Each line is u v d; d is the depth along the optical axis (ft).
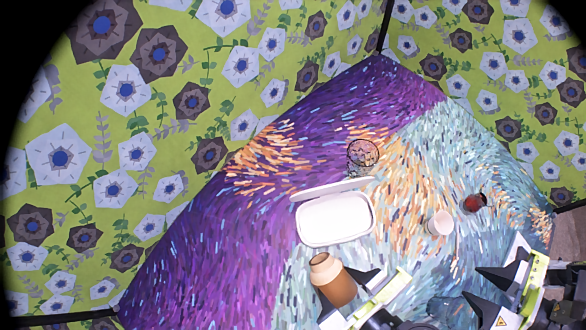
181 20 0.541
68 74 0.284
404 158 1.735
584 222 4.350
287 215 1.615
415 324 0.595
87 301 1.005
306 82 1.715
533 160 1.560
